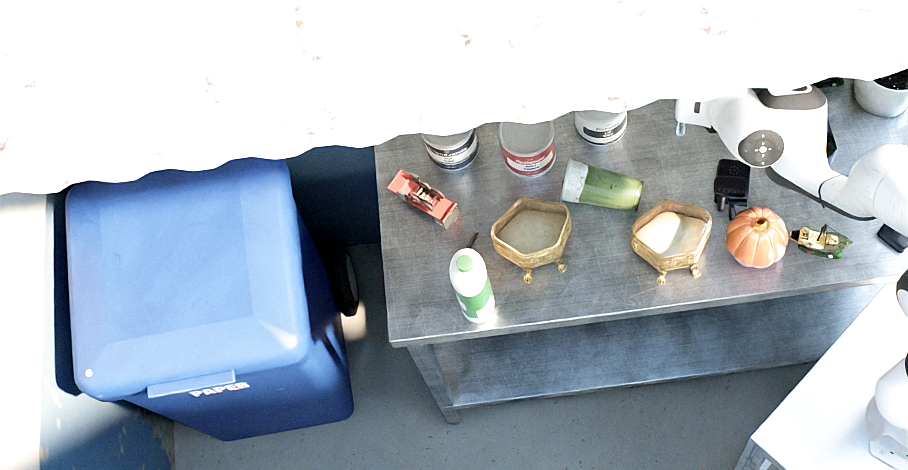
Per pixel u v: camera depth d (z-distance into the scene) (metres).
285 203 2.526
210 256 2.471
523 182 2.480
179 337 2.417
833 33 1.088
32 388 2.411
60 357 2.576
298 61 1.136
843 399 2.307
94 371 2.418
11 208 2.428
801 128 1.905
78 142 1.138
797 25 1.100
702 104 1.996
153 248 2.493
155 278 2.468
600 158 2.479
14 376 2.334
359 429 3.216
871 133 2.430
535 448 3.143
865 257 2.336
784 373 3.136
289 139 1.130
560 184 2.468
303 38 1.135
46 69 1.170
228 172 2.541
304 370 2.603
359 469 3.177
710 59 1.104
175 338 2.417
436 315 2.398
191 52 1.157
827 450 2.275
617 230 2.418
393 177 2.518
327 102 1.121
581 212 2.441
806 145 1.934
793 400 2.319
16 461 2.284
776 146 1.885
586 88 1.101
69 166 1.137
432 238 2.458
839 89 2.474
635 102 1.103
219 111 1.135
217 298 2.435
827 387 2.320
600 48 1.117
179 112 1.140
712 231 2.394
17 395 2.335
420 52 1.127
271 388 2.703
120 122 1.151
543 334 3.045
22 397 2.357
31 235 2.512
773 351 2.959
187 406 2.737
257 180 2.529
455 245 2.447
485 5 1.124
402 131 1.108
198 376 2.418
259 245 2.472
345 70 1.135
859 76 1.087
